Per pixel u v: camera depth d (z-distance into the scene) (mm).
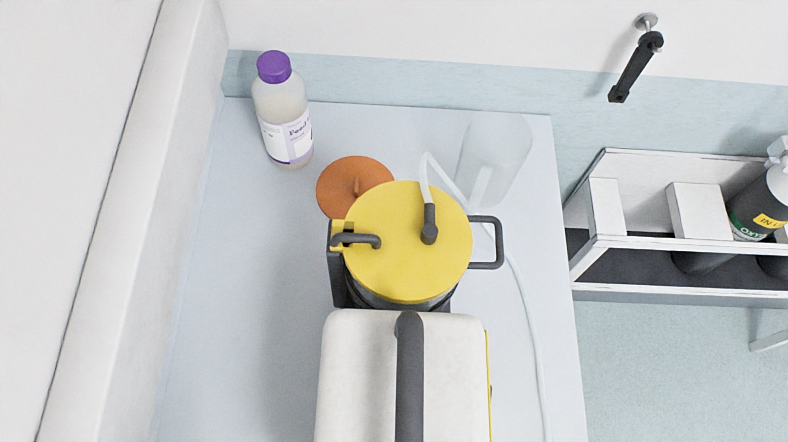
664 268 1170
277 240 741
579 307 1674
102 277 468
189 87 584
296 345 682
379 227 527
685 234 961
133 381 477
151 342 514
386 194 543
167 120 542
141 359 492
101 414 422
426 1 669
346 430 440
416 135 828
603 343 1629
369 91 827
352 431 440
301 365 671
